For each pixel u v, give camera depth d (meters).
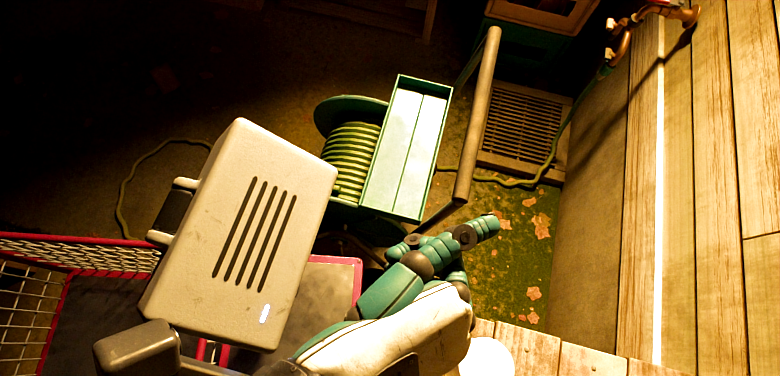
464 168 0.709
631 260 1.076
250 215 0.276
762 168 0.771
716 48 0.994
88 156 1.678
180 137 1.705
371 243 1.324
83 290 0.992
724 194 0.850
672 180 1.025
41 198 1.607
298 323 0.657
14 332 1.428
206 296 0.253
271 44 1.917
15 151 1.675
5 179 1.630
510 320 1.505
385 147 0.994
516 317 1.509
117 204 1.591
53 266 0.946
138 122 1.743
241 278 0.266
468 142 0.729
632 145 1.223
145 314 0.235
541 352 0.675
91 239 0.655
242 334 0.262
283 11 1.991
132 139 1.713
